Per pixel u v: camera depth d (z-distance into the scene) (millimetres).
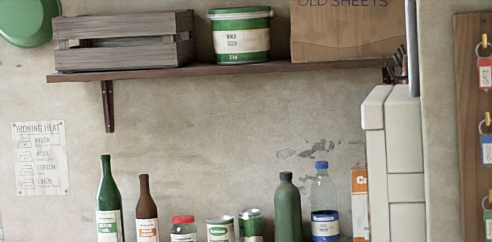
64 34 3483
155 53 3437
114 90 3709
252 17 3423
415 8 2119
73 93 3731
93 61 3476
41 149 3768
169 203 3722
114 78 3459
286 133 3637
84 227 3776
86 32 3470
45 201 3787
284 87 3622
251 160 3665
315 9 3348
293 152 3641
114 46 3670
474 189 2004
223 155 3677
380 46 3339
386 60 3321
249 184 3674
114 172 3740
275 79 3624
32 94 3753
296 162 3643
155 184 3723
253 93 3639
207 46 3646
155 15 3424
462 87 1988
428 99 2013
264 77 3628
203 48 3648
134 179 3732
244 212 3629
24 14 3654
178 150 3698
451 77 2003
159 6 3655
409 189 2096
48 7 3663
